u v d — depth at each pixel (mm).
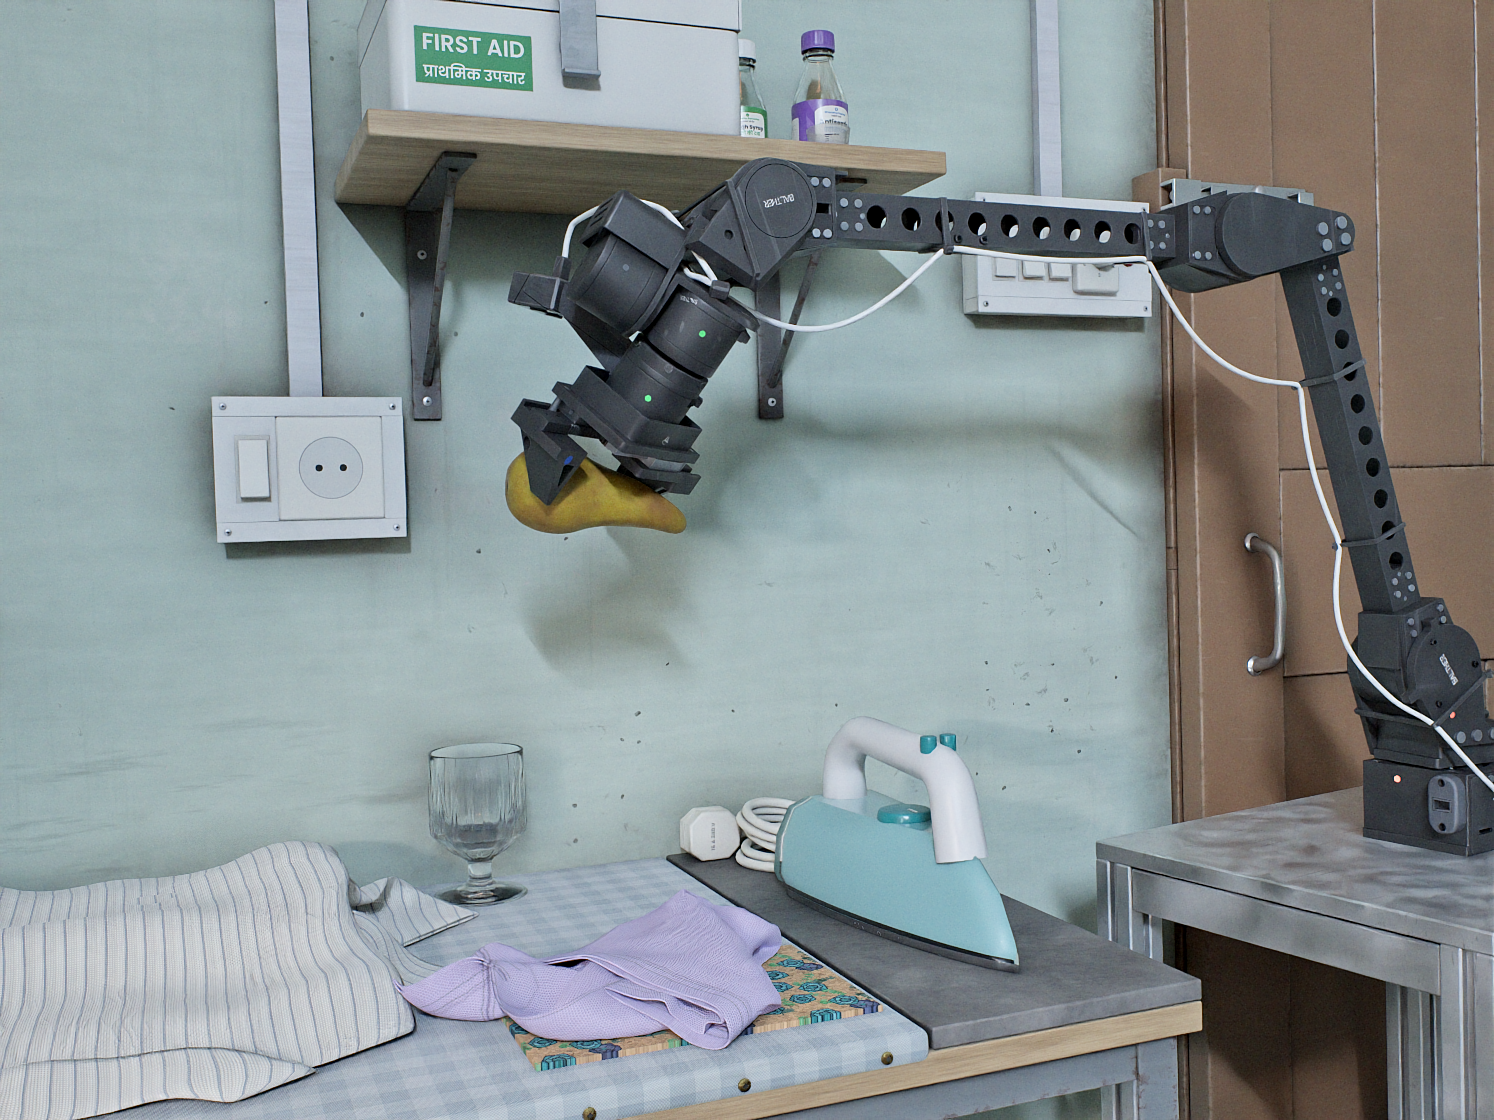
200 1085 768
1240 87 1491
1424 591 1596
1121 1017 903
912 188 1212
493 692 1256
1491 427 1641
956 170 1420
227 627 1175
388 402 1185
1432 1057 1466
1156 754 1520
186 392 1161
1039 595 1463
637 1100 783
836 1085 830
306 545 1197
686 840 1285
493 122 1029
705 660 1329
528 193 1187
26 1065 775
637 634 1304
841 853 1091
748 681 1346
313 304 1184
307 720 1199
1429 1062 1457
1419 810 1193
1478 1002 963
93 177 1133
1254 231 1085
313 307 1184
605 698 1294
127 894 1013
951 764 1012
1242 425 1498
